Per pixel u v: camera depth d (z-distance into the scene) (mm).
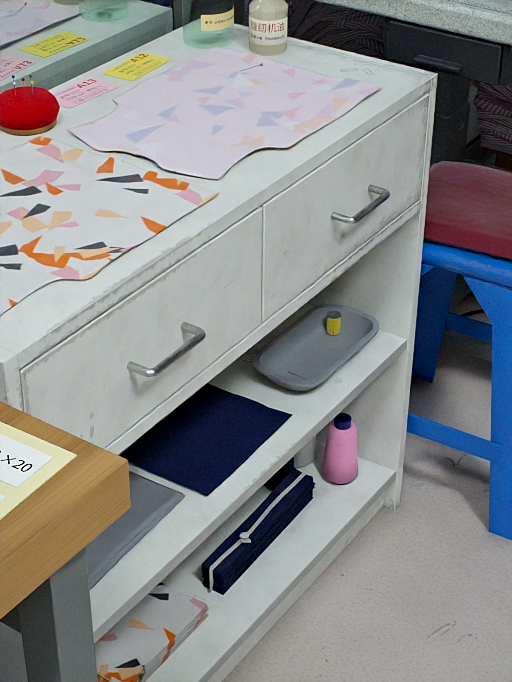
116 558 1522
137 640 1729
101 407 1299
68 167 1463
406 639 1874
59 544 899
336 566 2000
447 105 2276
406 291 1888
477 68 1900
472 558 2016
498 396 1953
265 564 1887
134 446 1702
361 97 1626
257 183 1440
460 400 2362
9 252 1301
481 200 1972
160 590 1808
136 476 1650
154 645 1722
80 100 1628
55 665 995
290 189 1480
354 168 1597
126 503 956
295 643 1866
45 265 1284
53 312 1216
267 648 1858
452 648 1860
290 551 1910
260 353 1841
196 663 1728
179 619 1763
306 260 1569
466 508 2114
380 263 1892
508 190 1994
